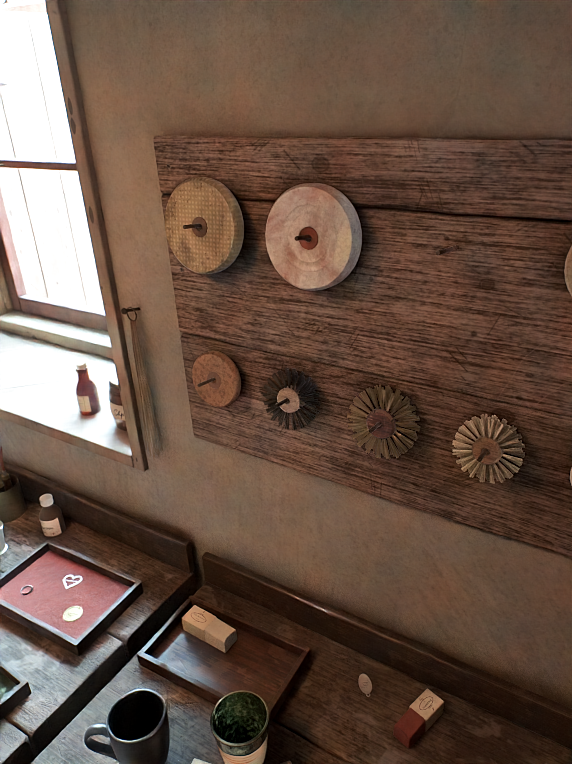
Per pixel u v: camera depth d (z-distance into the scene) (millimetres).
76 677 1049
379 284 764
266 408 956
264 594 1142
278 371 886
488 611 912
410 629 1016
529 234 647
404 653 1003
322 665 1047
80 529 1397
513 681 941
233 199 810
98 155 959
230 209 804
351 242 721
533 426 732
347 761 904
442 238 698
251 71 764
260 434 987
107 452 1264
